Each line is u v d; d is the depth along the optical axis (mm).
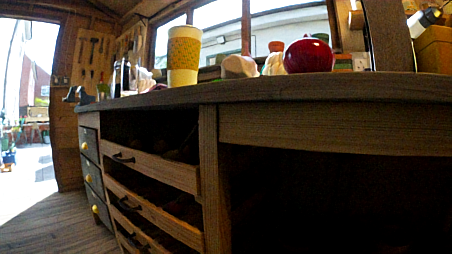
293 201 891
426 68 185
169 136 931
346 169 694
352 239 589
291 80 221
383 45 230
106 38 1712
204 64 3357
